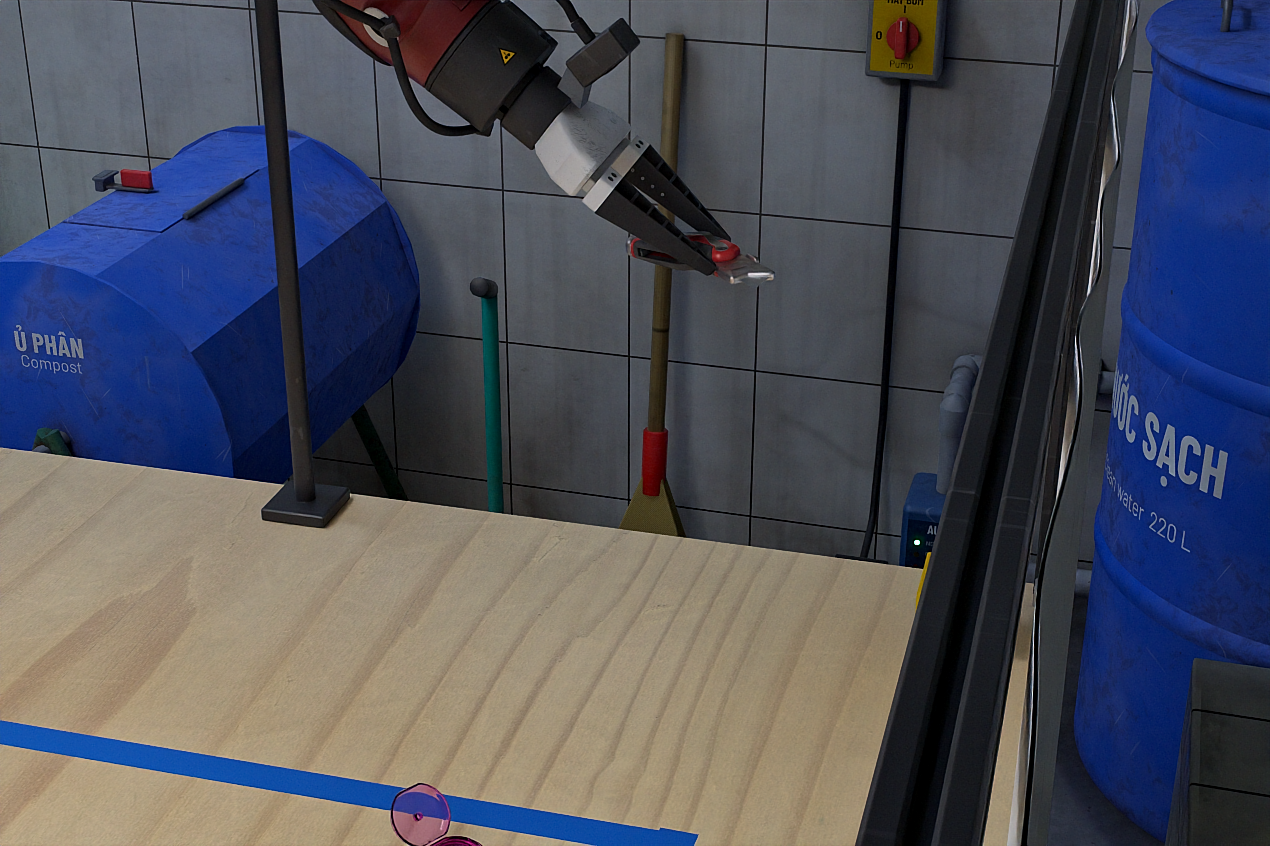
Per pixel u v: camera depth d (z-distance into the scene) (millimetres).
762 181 2719
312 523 1638
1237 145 1919
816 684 1416
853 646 1465
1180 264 2030
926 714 349
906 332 2752
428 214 2893
